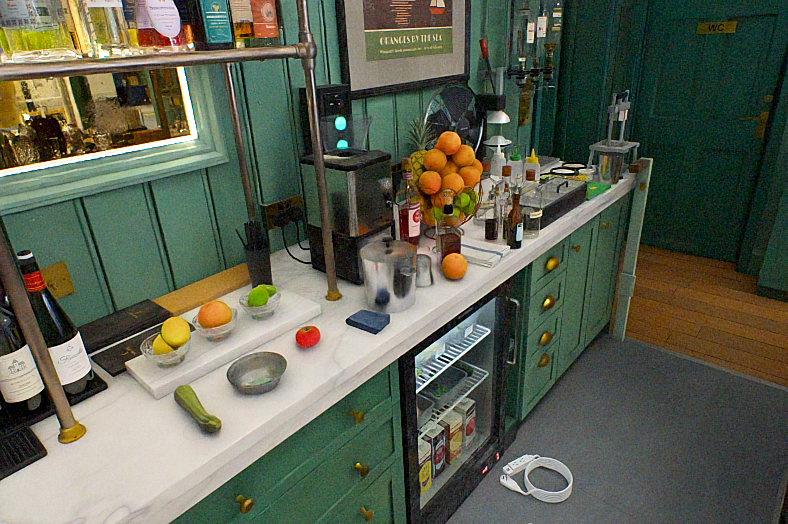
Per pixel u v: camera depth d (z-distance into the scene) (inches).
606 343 110.91
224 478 37.73
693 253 149.22
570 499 75.00
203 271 62.14
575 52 144.24
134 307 55.05
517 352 79.17
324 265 61.55
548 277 78.85
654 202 151.77
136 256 55.52
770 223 130.80
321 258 61.47
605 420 89.52
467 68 92.12
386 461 55.64
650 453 82.24
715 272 139.21
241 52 41.24
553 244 75.37
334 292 56.01
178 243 58.82
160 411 40.54
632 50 137.37
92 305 53.22
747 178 134.22
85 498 33.06
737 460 80.13
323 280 60.89
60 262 49.98
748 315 118.55
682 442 84.05
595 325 105.20
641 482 77.17
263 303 49.16
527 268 73.95
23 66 30.82
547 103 152.35
